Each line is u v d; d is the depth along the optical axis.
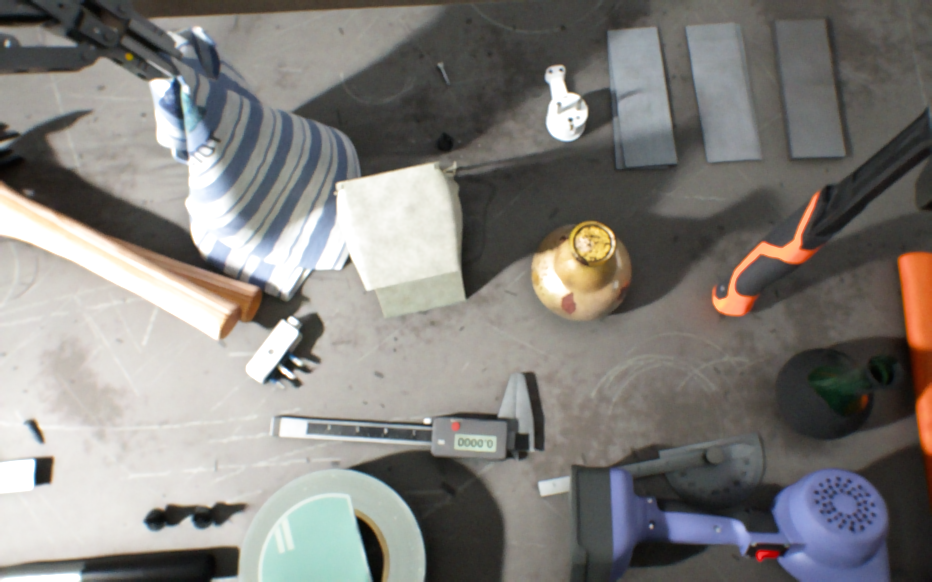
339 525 0.612
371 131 0.756
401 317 0.706
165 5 1.837
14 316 0.712
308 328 0.705
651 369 0.690
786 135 0.746
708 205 0.730
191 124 0.532
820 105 0.749
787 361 0.664
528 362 0.694
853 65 0.767
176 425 0.683
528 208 0.732
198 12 1.831
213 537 0.658
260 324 0.706
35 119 0.765
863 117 0.752
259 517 0.614
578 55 0.774
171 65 0.491
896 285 0.707
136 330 0.707
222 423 0.683
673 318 0.702
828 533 0.562
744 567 0.645
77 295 0.716
